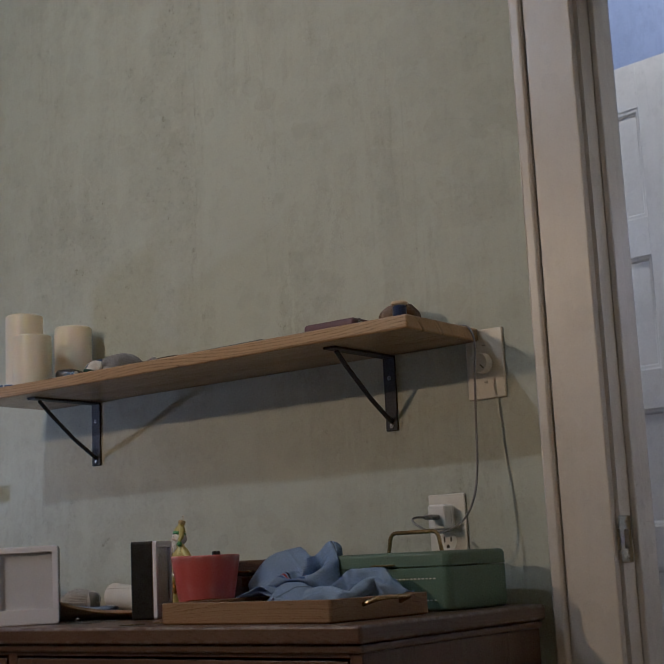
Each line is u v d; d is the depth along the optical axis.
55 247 2.803
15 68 2.955
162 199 2.618
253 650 1.715
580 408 1.988
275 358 2.201
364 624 1.616
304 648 1.664
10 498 2.804
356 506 2.245
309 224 2.377
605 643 1.922
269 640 1.688
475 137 2.178
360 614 1.703
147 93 2.679
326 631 1.634
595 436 1.968
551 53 2.087
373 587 1.857
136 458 2.583
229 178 2.512
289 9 2.465
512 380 2.085
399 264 2.245
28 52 2.933
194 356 2.227
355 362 2.279
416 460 2.180
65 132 2.824
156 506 2.536
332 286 2.329
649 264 3.178
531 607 1.943
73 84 2.825
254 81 2.500
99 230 2.723
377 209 2.286
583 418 1.983
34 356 2.525
